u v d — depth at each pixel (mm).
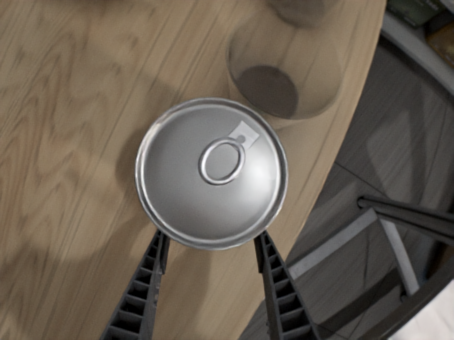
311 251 867
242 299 287
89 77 279
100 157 288
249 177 169
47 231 305
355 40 236
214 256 285
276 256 171
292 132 261
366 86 887
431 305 353
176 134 171
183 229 178
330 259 990
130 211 291
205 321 295
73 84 282
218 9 253
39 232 307
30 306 320
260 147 166
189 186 174
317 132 257
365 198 909
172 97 271
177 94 270
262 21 248
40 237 307
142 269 171
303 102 255
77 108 284
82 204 296
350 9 230
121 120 280
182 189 175
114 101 279
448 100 822
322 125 255
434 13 536
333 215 970
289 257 1010
